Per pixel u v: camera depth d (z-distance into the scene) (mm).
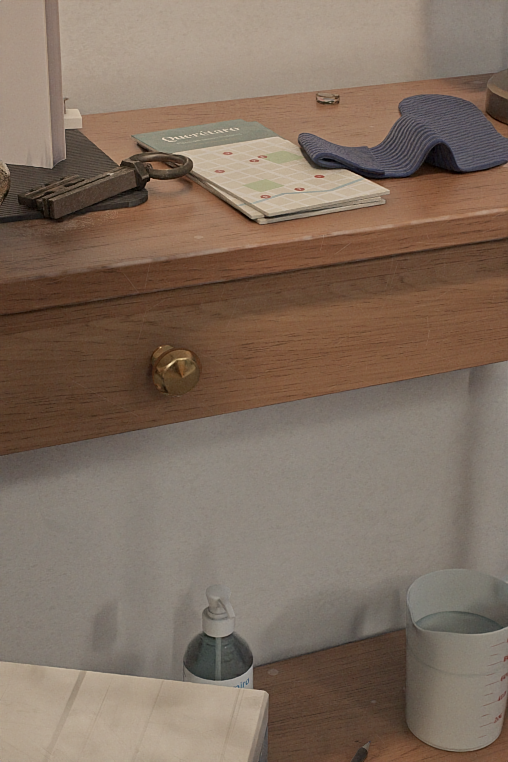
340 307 1007
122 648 1495
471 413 1556
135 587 1470
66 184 1003
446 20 1348
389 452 1532
